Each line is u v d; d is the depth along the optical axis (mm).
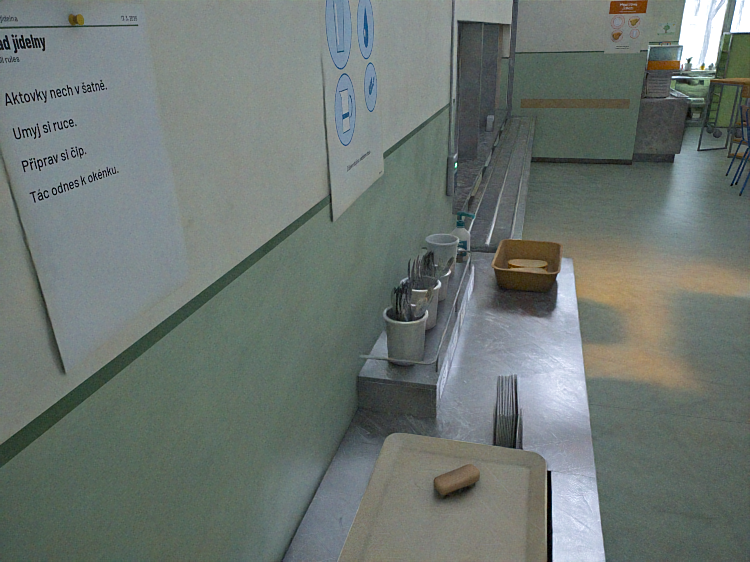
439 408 1497
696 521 2243
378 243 1595
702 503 2326
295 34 963
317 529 1142
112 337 591
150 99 618
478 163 4073
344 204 1271
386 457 1260
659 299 4054
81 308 543
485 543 1057
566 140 8068
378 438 1392
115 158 573
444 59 2410
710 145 9099
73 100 517
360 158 1365
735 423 2784
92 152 544
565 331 1862
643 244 5075
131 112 591
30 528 509
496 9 4603
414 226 2067
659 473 2485
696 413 2861
